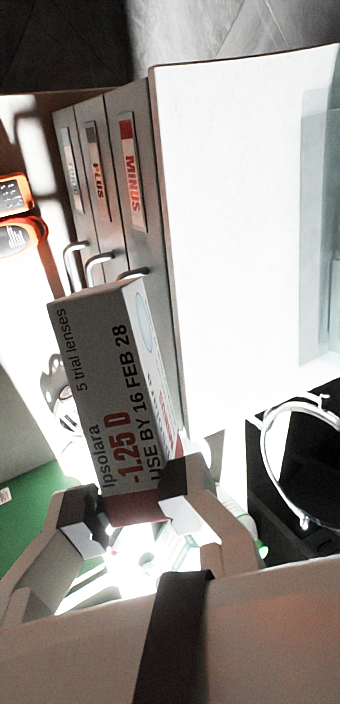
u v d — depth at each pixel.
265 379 0.423
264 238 0.357
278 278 0.381
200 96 0.287
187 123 0.290
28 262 0.540
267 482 2.285
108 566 0.818
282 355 0.421
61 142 0.475
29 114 0.483
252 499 2.067
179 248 0.322
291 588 0.082
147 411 0.128
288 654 0.074
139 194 0.337
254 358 0.404
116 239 0.417
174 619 0.083
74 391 0.129
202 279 0.342
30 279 0.549
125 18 1.176
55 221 0.537
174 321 0.355
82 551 0.136
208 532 0.116
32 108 0.482
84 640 0.089
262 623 0.079
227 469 0.881
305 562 0.086
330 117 0.343
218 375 0.390
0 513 0.585
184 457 0.133
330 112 0.342
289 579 0.084
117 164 0.360
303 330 0.422
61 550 0.130
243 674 0.075
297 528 2.610
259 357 0.407
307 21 1.428
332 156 0.359
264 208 0.346
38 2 1.083
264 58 0.299
